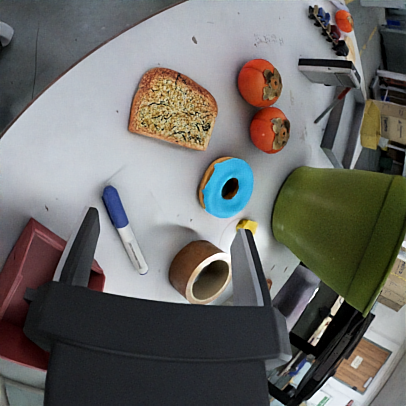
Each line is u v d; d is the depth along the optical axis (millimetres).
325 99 538
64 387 51
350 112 668
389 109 2638
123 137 270
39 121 201
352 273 332
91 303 77
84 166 251
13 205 206
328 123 569
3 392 677
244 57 339
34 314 70
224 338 79
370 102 722
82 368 59
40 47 638
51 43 661
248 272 124
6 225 204
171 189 337
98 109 240
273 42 366
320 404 2521
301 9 386
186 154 334
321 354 649
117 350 67
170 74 268
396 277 2416
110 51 221
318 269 414
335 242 363
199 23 272
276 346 79
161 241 353
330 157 611
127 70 243
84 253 112
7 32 438
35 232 200
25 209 217
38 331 62
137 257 313
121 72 240
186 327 79
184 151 330
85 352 64
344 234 349
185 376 67
